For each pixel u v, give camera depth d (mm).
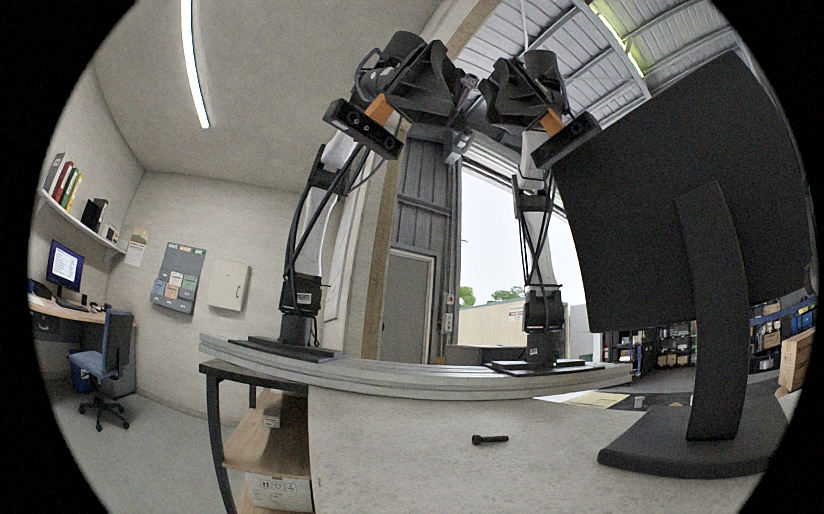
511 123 256
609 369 366
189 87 754
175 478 479
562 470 116
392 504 92
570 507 72
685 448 61
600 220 208
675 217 130
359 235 739
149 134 938
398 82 211
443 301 2741
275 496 634
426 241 2971
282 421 1056
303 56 851
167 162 1385
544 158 318
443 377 361
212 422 513
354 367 367
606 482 84
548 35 1608
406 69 209
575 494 83
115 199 946
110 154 646
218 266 1694
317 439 161
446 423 243
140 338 1173
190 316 1536
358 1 583
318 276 452
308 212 470
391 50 250
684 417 102
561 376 364
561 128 276
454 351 714
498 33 1723
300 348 407
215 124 1172
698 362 83
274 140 1484
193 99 866
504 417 261
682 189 118
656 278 153
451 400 354
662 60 1278
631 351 3821
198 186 1733
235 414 1535
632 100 2334
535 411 276
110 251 969
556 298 432
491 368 474
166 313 1401
